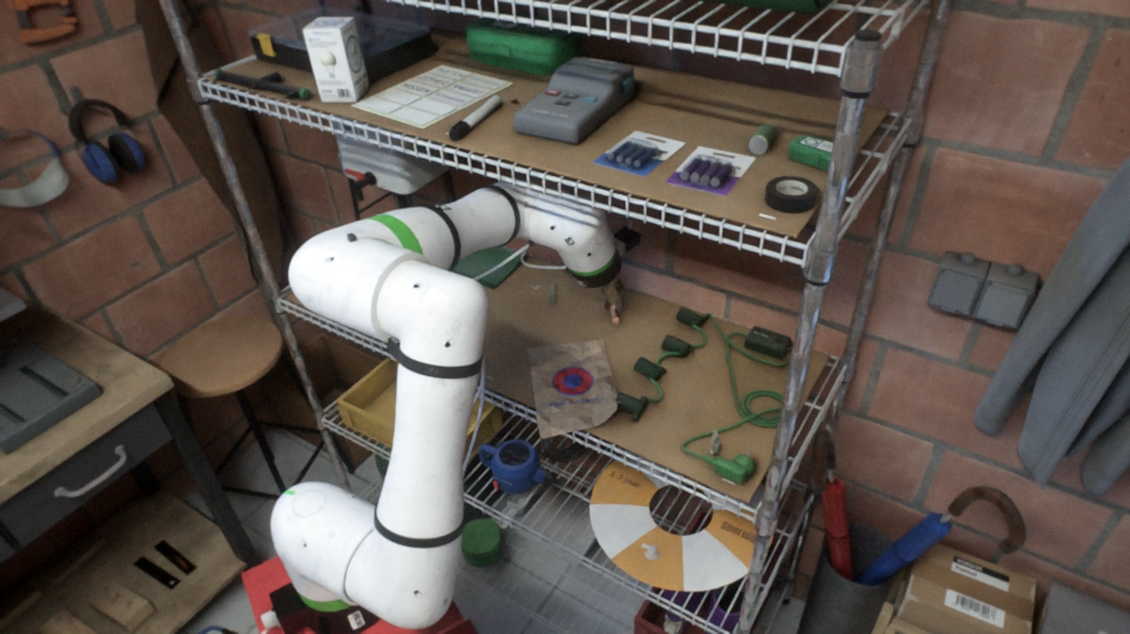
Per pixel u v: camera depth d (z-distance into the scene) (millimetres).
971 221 1183
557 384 1410
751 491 1200
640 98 1197
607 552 1572
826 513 1470
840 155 771
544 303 1612
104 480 1546
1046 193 1101
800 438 1650
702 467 1242
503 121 1148
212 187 1933
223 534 1928
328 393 2671
